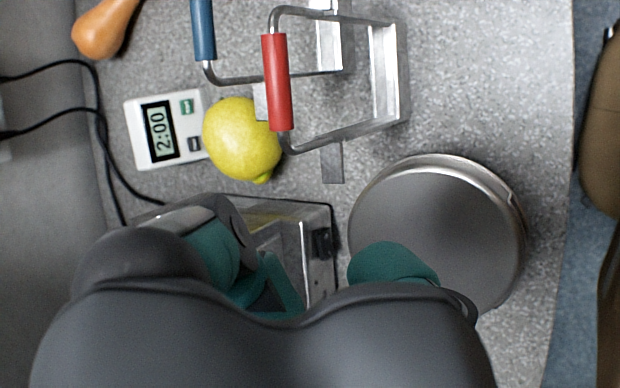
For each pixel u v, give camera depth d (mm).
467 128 385
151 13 539
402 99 387
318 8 286
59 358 56
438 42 378
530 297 391
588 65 1047
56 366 56
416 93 401
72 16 625
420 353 60
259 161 444
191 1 262
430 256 357
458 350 62
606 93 833
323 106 452
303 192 491
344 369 61
